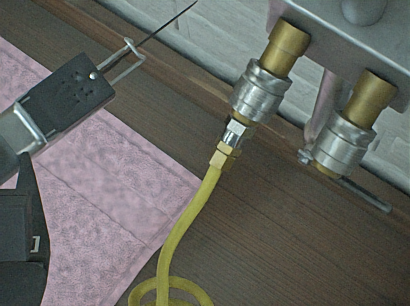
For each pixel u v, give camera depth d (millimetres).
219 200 966
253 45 830
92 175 973
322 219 958
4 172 633
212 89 928
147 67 985
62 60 1017
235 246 952
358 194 688
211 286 940
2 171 632
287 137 912
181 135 988
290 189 968
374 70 506
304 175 972
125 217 959
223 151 538
